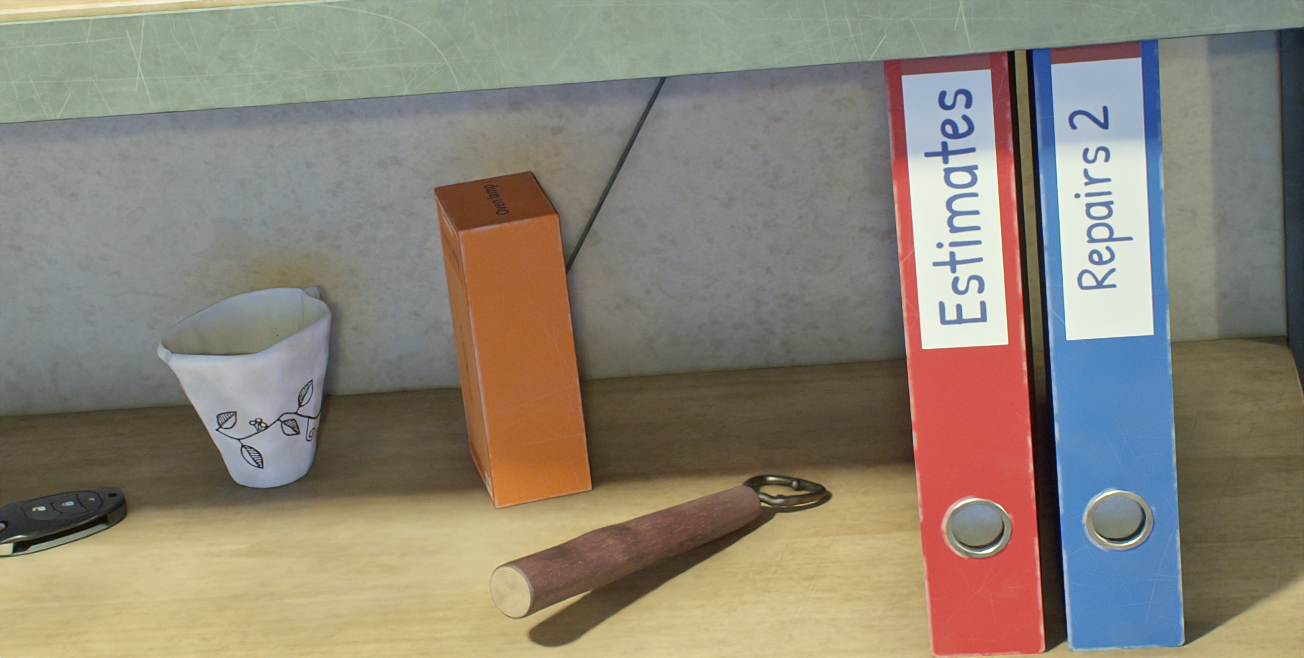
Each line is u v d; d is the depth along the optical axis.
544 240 1.540
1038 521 1.447
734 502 1.521
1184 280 1.687
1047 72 1.288
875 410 1.651
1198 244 1.679
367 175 1.698
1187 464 1.554
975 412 1.350
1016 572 1.378
